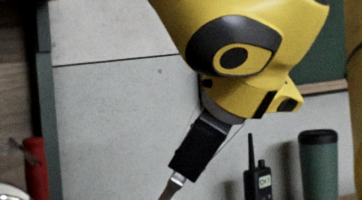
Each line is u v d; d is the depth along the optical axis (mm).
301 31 998
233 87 1049
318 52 1876
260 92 1049
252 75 997
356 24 570
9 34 1506
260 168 1716
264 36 967
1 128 1505
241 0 960
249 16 956
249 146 1700
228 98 1057
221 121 1092
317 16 994
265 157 1839
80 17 1591
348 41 582
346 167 1968
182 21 963
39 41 1498
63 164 1584
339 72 1912
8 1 1503
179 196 1725
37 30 1495
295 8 978
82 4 1592
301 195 1898
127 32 1646
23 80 1524
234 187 1797
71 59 1585
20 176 1528
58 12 1567
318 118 1915
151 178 1688
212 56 954
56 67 1570
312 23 997
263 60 988
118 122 1643
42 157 1408
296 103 1114
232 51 958
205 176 1757
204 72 978
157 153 1693
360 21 566
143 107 1672
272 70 1033
